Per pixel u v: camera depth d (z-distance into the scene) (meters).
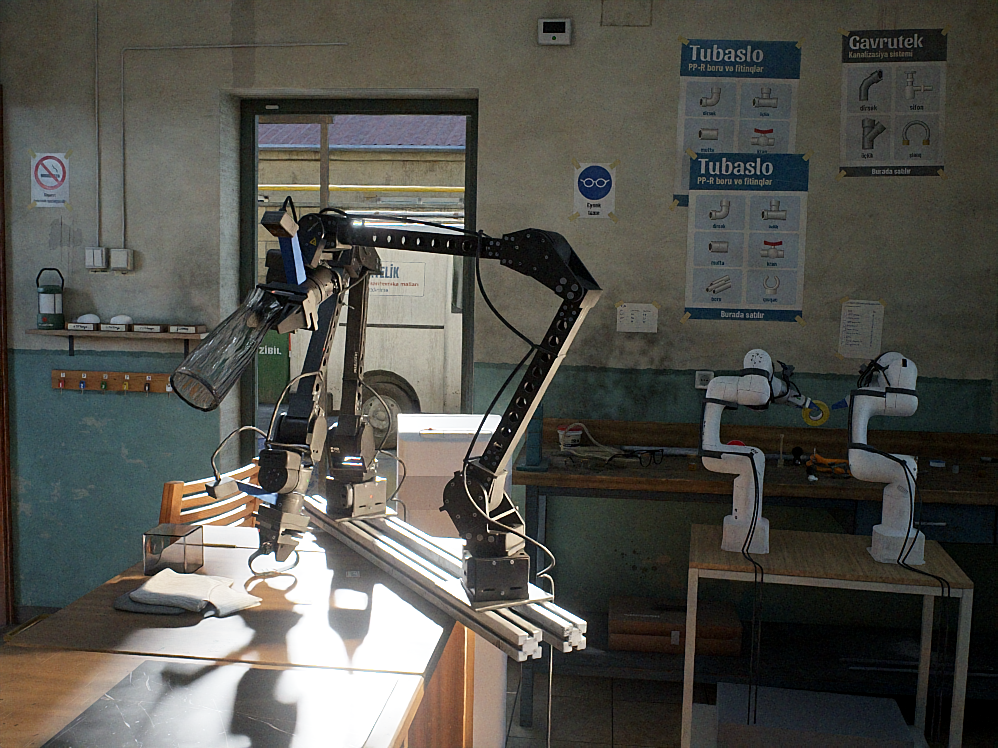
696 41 3.503
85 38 3.760
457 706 1.919
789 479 3.062
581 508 3.701
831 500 3.027
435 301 8.042
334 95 3.806
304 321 1.551
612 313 3.623
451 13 3.593
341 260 1.922
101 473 3.910
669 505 3.662
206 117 3.733
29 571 3.985
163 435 3.866
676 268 3.583
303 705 1.225
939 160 3.444
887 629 3.539
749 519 2.739
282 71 3.684
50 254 3.853
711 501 3.069
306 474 1.767
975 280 3.467
